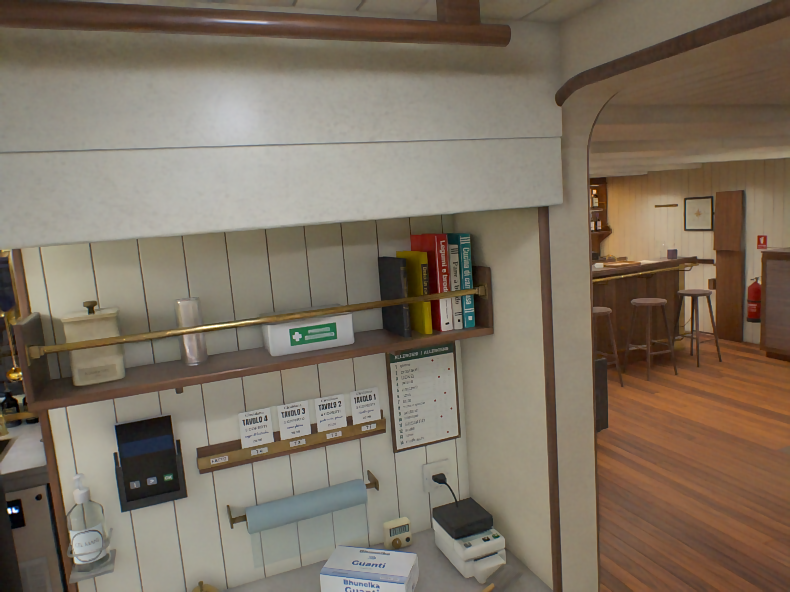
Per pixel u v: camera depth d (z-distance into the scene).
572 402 1.269
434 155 1.028
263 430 1.437
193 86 0.868
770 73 1.751
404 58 0.988
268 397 1.440
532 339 1.304
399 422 1.575
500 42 0.876
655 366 6.140
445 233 1.554
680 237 7.508
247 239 1.380
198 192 0.887
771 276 5.936
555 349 1.236
